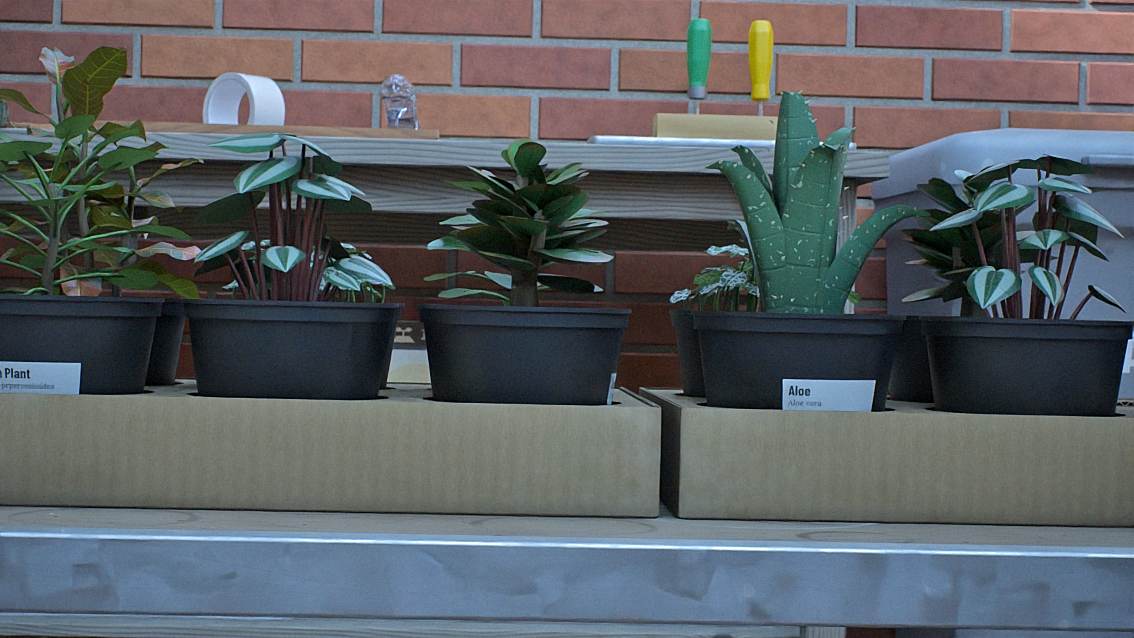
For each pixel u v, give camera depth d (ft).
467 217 3.813
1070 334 3.259
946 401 3.369
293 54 9.603
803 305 3.347
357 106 9.604
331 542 2.658
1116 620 2.703
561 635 8.152
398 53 9.612
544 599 2.670
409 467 3.175
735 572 2.681
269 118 8.623
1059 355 3.268
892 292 9.175
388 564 2.661
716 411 3.196
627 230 9.325
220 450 3.162
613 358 3.331
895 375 3.737
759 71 9.239
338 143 7.825
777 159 3.365
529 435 3.183
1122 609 2.704
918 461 3.210
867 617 2.689
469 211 3.370
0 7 9.529
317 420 3.168
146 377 3.622
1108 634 8.119
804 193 3.316
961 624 2.694
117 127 3.775
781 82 9.693
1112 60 9.773
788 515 3.203
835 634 8.024
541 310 3.217
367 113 9.606
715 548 2.681
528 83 9.639
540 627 8.255
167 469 3.159
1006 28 9.749
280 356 3.217
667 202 8.019
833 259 3.375
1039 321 3.252
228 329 3.231
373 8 9.612
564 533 2.965
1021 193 3.359
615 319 3.300
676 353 9.695
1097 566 2.702
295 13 9.590
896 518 3.210
